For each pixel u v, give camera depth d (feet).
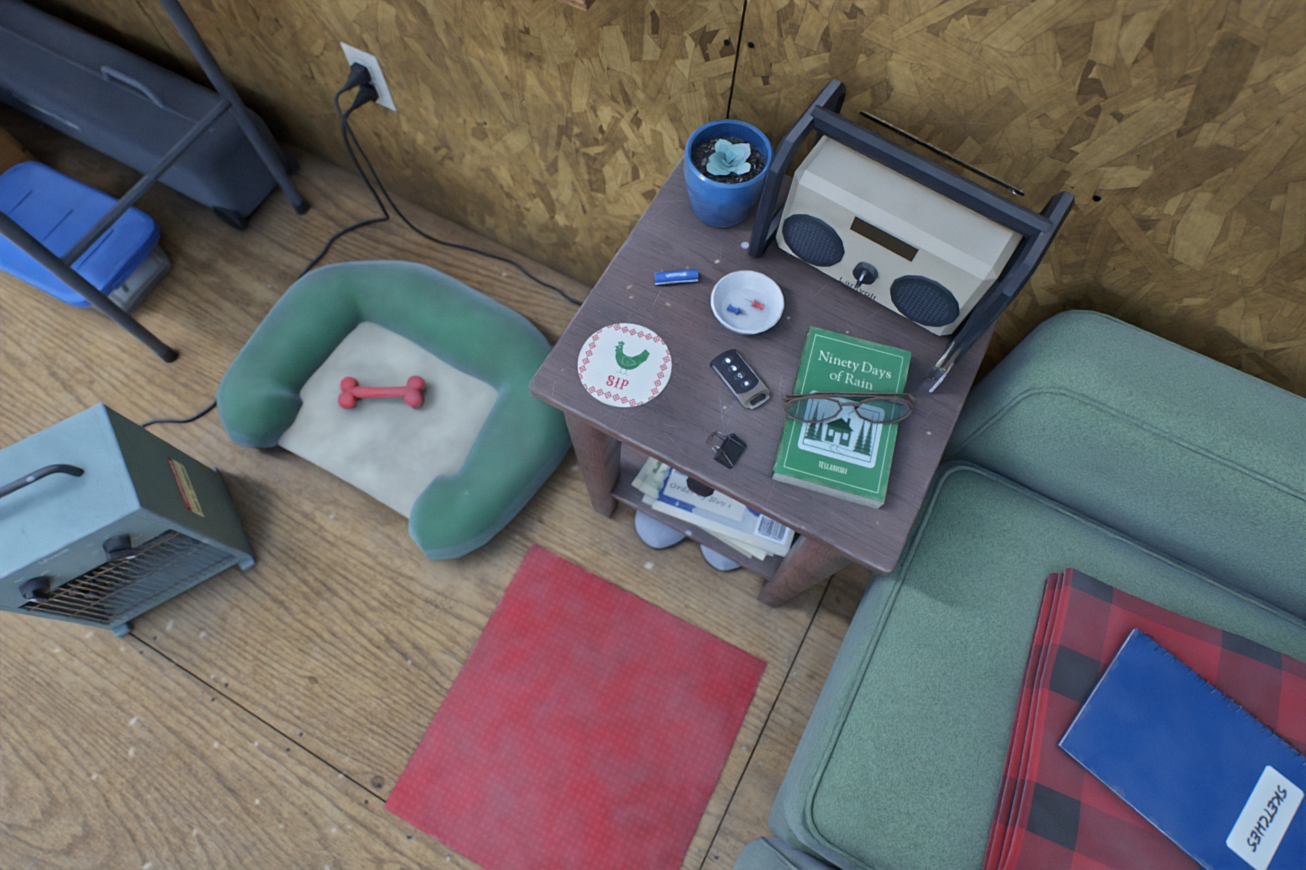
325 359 4.452
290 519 4.330
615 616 4.106
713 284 2.813
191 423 4.559
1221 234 2.412
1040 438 2.779
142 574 4.074
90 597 3.901
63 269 3.790
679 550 4.269
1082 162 2.443
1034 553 2.830
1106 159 2.393
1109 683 2.455
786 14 2.527
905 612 2.805
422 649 4.054
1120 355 2.559
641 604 4.134
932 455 2.552
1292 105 2.003
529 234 4.733
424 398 4.397
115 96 4.756
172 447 3.943
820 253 2.662
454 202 4.876
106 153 5.158
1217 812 2.310
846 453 2.477
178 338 4.785
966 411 3.184
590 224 4.271
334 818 3.739
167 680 3.987
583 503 4.374
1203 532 2.742
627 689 3.961
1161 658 2.488
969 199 2.275
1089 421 2.585
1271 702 2.470
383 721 3.913
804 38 2.570
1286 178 2.167
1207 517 2.658
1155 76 2.112
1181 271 2.601
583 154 3.749
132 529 3.350
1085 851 2.287
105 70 4.663
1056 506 3.002
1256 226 2.332
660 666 4.006
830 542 2.436
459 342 4.322
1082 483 2.881
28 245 3.580
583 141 3.660
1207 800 2.322
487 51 3.453
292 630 4.089
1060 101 2.309
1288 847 2.274
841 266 2.666
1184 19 1.960
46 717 3.914
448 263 5.013
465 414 4.321
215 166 4.629
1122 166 2.386
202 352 4.747
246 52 4.581
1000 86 2.364
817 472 2.451
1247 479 2.461
